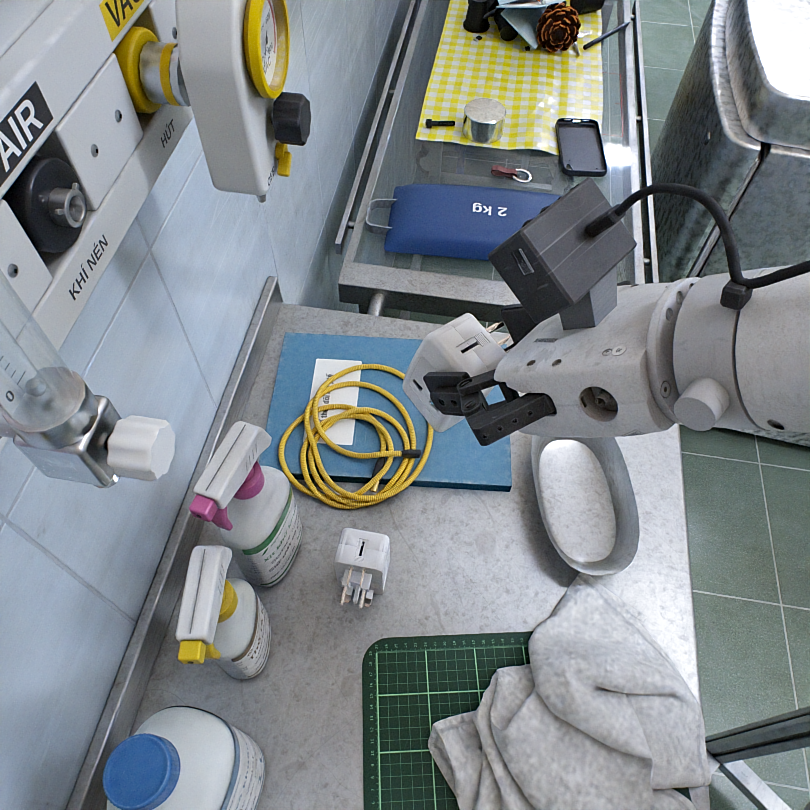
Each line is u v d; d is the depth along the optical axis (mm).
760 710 1470
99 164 377
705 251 1393
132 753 412
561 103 1261
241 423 547
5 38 322
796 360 259
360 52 1249
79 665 535
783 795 1380
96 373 497
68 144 347
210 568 506
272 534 613
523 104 1253
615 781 583
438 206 1036
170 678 648
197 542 725
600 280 341
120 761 409
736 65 1249
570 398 341
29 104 313
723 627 1570
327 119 1075
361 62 1271
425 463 766
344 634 673
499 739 587
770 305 270
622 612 685
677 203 1406
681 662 663
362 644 668
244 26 359
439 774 603
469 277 1007
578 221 337
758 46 1178
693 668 660
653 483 774
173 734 455
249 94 384
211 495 505
